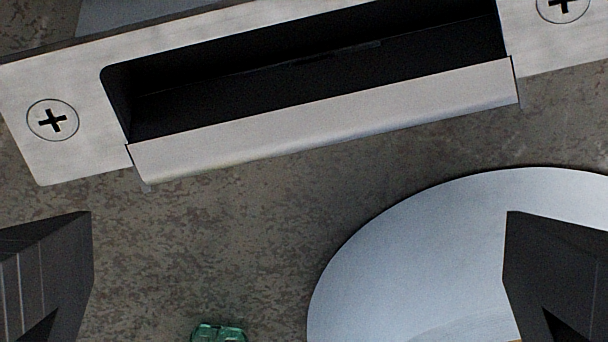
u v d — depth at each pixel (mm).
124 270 325
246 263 324
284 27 267
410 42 261
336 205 312
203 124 258
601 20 244
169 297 332
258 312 336
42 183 266
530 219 160
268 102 258
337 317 306
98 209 311
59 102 252
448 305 278
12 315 133
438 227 297
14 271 134
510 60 249
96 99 252
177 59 271
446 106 256
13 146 297
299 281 329
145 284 328
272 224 316
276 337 343
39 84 249
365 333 291
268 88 262
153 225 315
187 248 320
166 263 323
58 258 151
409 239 300
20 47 279
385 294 293
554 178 302
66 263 155
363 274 305
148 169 264
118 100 259
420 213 304
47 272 147
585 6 242
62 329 154
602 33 246
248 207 312
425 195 307
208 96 265
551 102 294
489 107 258
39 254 143
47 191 307
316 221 316
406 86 253
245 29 243
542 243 152
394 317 286
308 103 254
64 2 272
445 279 284
